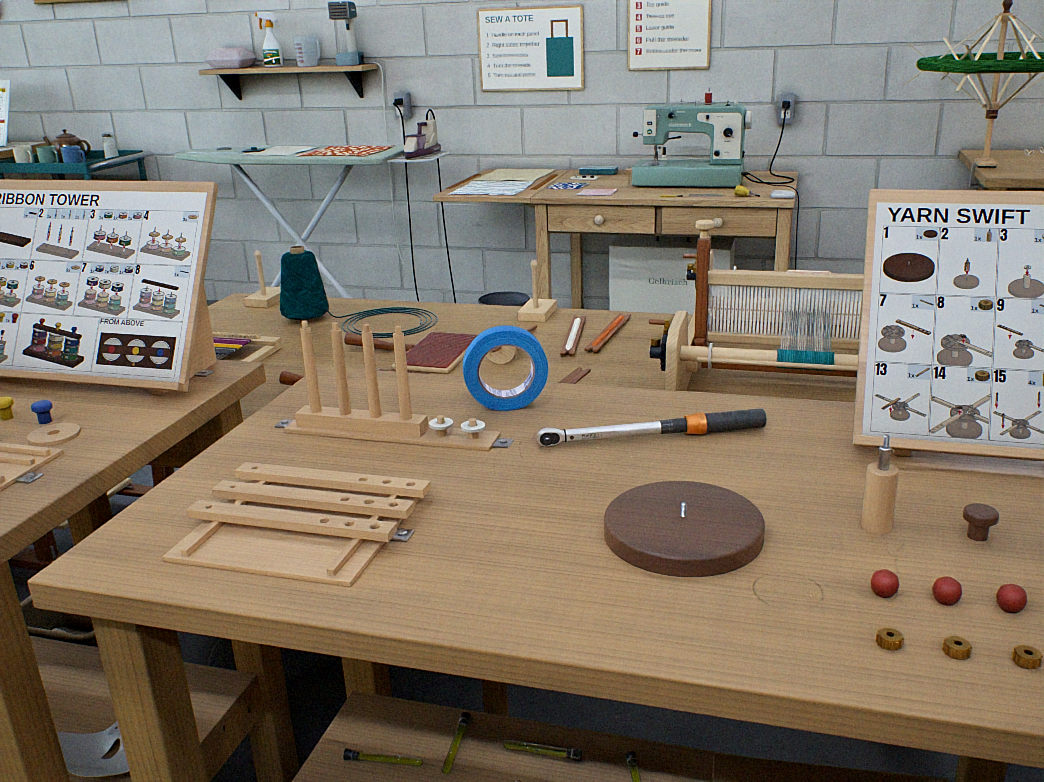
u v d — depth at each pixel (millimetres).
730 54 3658
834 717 776
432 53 3976
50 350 1506
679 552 949
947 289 1171
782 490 1107
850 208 3749
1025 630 848
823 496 1090
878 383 1176
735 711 801
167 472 2730
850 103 3608
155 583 973
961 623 861
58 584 979
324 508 1076
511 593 932
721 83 3706
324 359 1950
